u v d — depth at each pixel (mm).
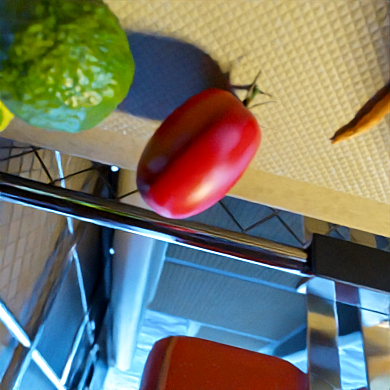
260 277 3384
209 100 174
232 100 174
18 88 141
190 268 3499
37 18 135
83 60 140
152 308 4614
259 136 183
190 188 172
